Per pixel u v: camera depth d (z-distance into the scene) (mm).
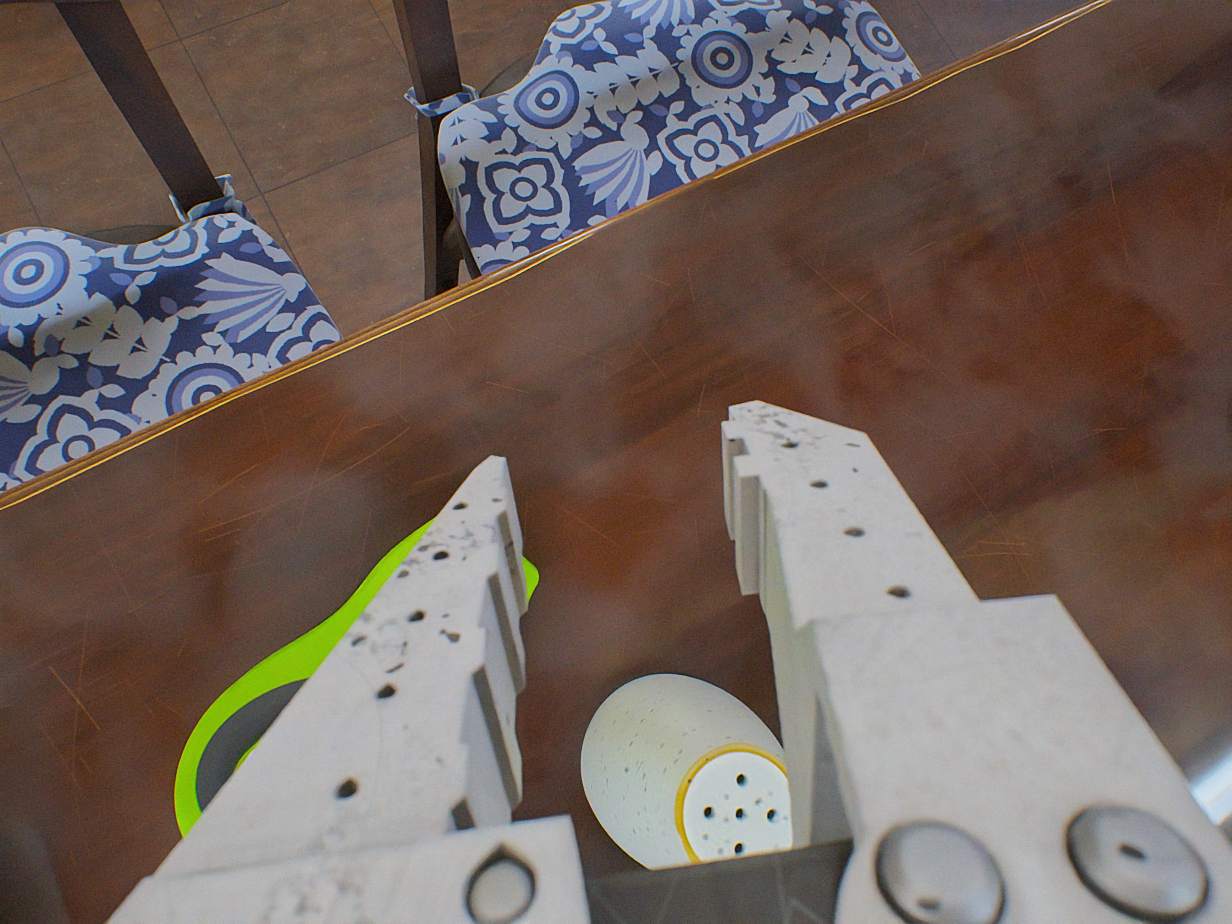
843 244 286
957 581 73
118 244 555
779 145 292
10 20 1276
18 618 227
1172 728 262
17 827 216
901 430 273
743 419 107
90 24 444
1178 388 291
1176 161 313
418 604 81
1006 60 313
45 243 544
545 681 241
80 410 518
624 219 278
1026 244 296
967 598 71
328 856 50
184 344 535
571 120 607
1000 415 279
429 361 258
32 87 1256
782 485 91
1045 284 293
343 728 68
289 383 251
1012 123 307
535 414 259
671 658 247
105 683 226
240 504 241
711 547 256
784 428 104
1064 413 283
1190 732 263
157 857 218
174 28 1308
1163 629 269
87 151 1245
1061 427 281
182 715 227
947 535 267
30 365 519
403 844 50
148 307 537
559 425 259
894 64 663
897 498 86
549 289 269
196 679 229
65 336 527
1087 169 307
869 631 56
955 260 291
